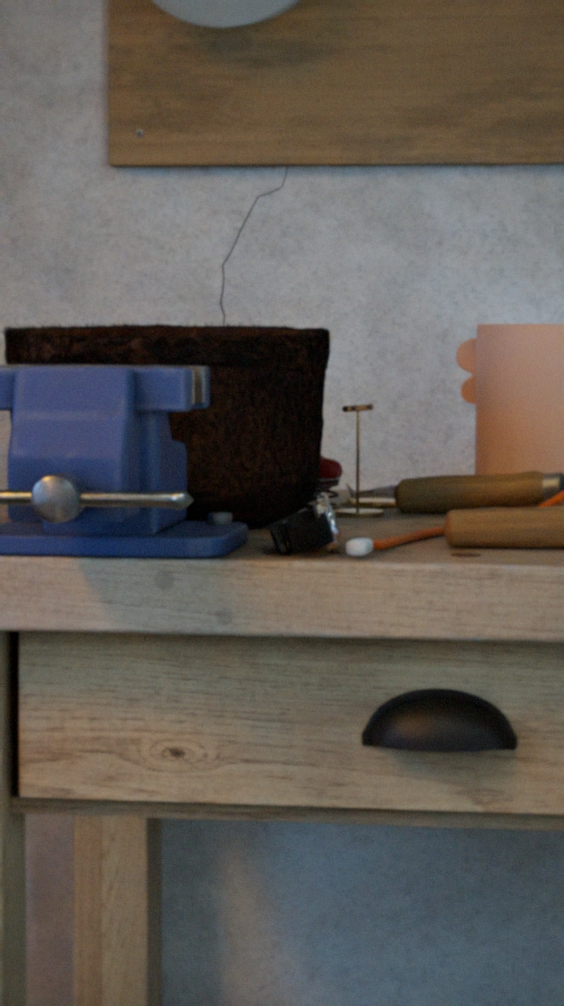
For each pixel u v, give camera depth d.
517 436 1.895
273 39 2.092
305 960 2.170
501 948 2.143
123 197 2.139
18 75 2.144
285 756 1.539
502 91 2.067
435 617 1.462
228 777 1.545
